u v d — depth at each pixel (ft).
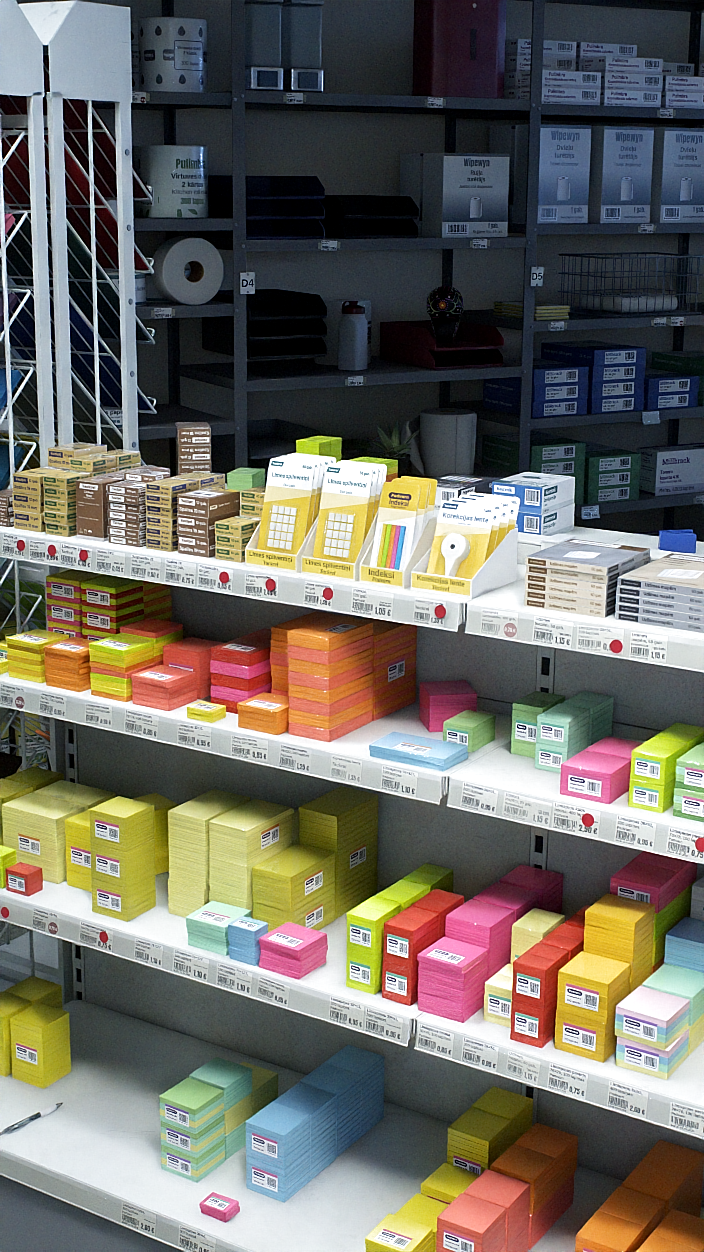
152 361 17.761
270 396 18.487
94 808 9.308
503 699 9.142
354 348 17.413
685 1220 8.316
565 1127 9.488
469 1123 9.158
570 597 7.908
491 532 8.380
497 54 17.181
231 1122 9.505
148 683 9.182
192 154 15.939
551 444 18.506
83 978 11.298
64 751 11.037
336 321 17.818
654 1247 8.104
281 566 8.720
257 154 17.806
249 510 9.074
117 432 11.129
